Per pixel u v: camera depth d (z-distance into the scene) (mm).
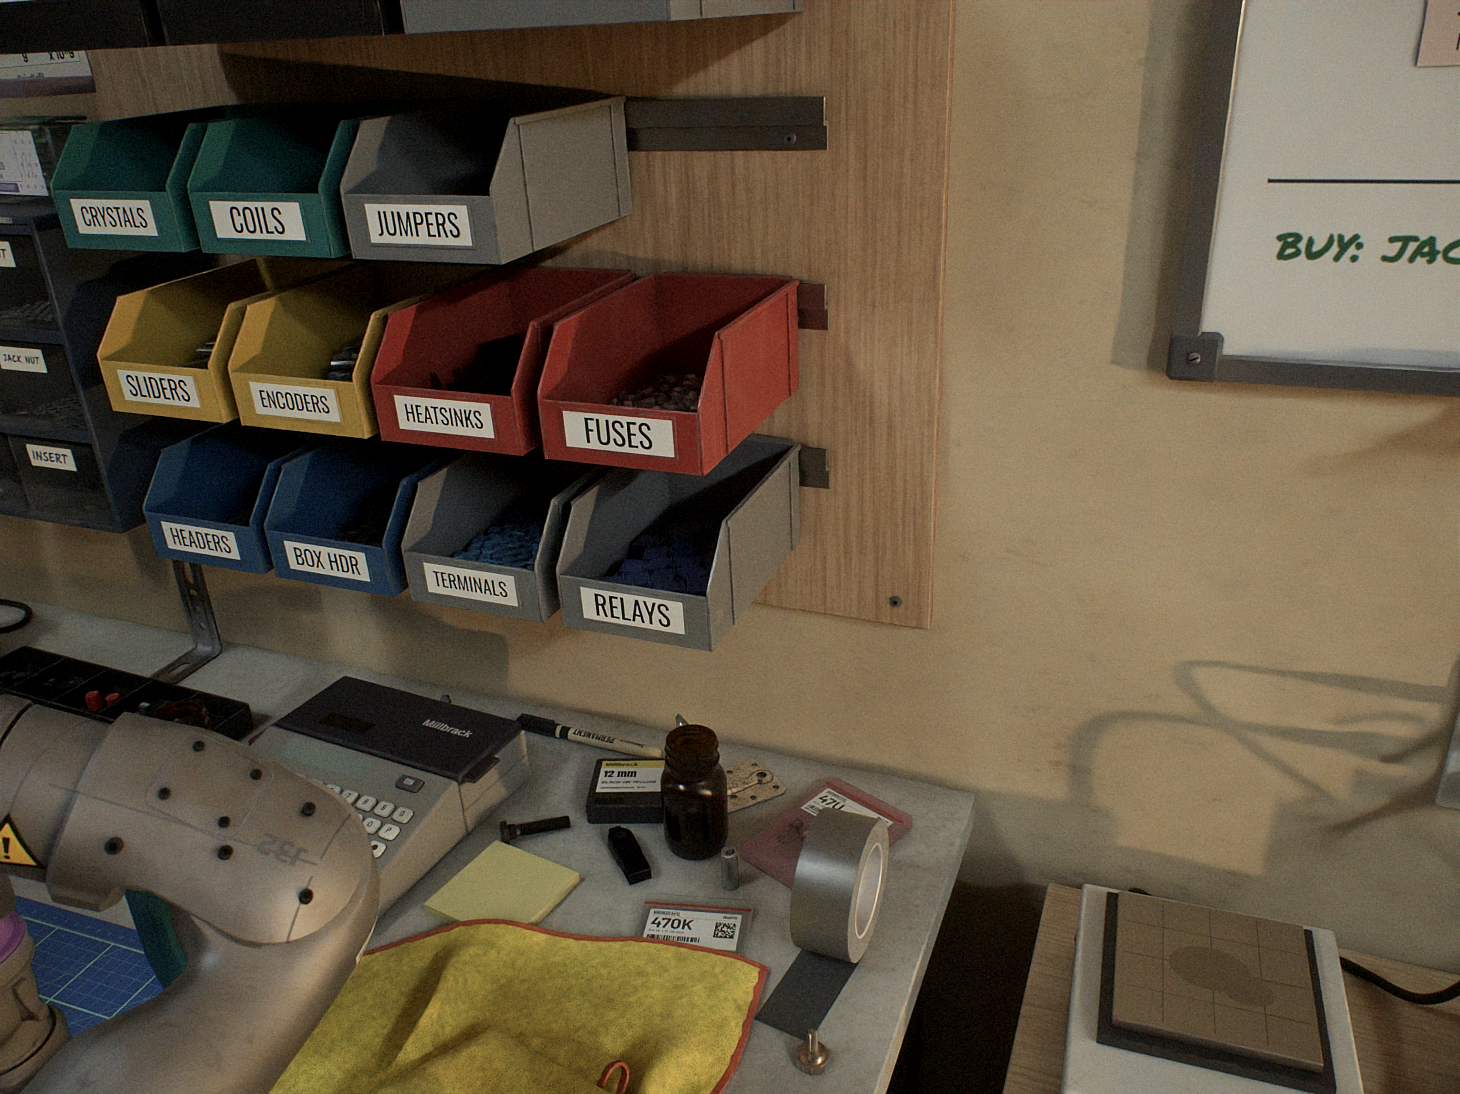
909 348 745
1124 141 658
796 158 724
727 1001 687
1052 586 786
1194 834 821
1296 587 722
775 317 717
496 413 680
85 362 851
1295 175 623
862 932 720
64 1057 361
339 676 1077
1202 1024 644
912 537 799
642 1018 679
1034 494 765
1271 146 622
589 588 704
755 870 805
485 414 681
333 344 836
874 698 881
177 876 391
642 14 525
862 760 909
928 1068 1018
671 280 778
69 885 391
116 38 646
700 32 715
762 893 783
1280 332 658
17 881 828
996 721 847
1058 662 808
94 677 1050
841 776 900
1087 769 834
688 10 535
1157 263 678
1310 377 657
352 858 420
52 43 666
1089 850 861
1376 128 601
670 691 958
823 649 881
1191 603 753
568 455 672
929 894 775
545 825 846
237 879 396
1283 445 691
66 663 1087
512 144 632
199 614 1116
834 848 692
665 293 784
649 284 776
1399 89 590
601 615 710
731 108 719
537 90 773
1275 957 687
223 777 410
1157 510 737
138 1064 357
